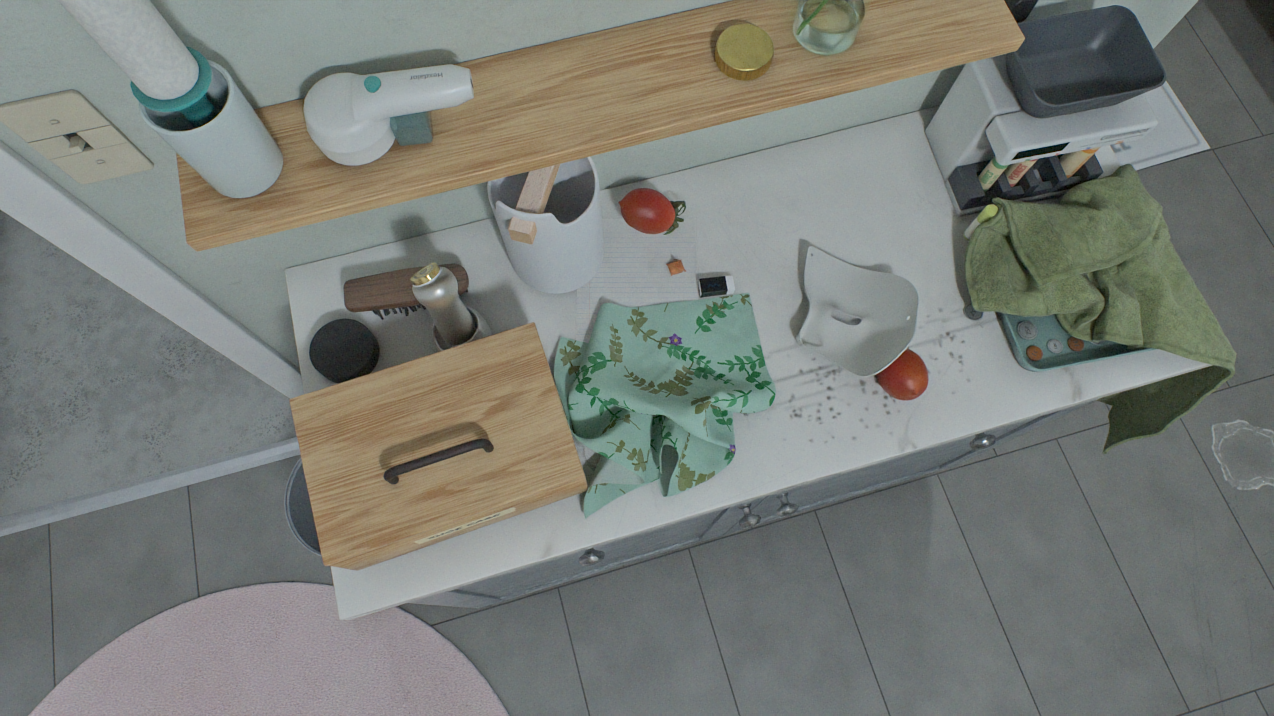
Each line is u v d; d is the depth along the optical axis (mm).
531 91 726
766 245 997
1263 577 1735
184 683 1641
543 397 816
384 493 782
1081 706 1645
